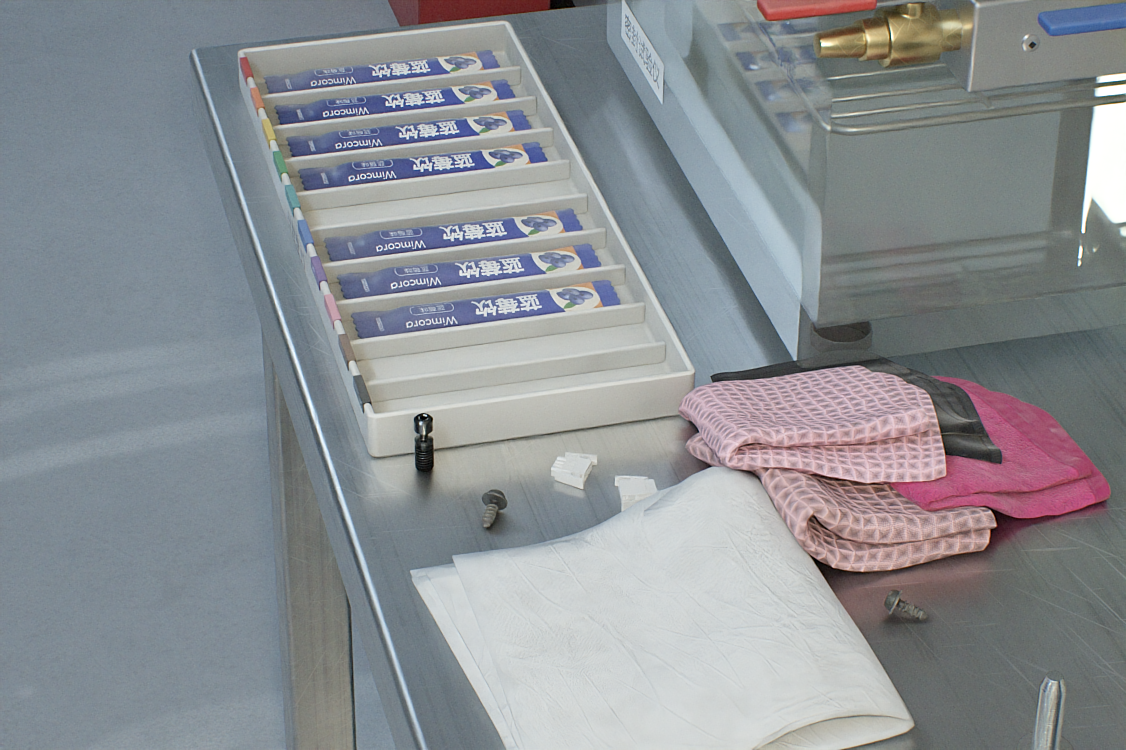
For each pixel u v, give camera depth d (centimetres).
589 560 114.7
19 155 308.5
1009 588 114.6
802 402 120.2
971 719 108.0
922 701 108.8
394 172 138.9
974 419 122.4
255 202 139.0
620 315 129.1
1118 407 125.2
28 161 307.5
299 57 148.3
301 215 133.8
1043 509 118.4
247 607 244.9
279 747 230.1
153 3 338.5
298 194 137.0
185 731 231.6
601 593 113.0
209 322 281.6
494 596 112.8
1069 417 124.5
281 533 163.4
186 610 244.5
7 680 236.7
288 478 161.2
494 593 113.0
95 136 312.1
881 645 111.6
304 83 146.6
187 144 310.8
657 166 142.3
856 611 113.3
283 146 142.8
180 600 245.6
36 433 265.8
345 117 143.9
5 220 297.3
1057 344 129.3
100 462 262.1
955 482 116.7
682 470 121.0
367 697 235.3
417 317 128.1
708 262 134.8
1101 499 119.2
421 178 138.3
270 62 148.0
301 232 132.5
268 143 139.8
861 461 116.7
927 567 115.7
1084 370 127.5
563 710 107.2
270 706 234.2
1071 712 108.4
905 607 112.8
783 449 116.4
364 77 147.0
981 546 116.0
